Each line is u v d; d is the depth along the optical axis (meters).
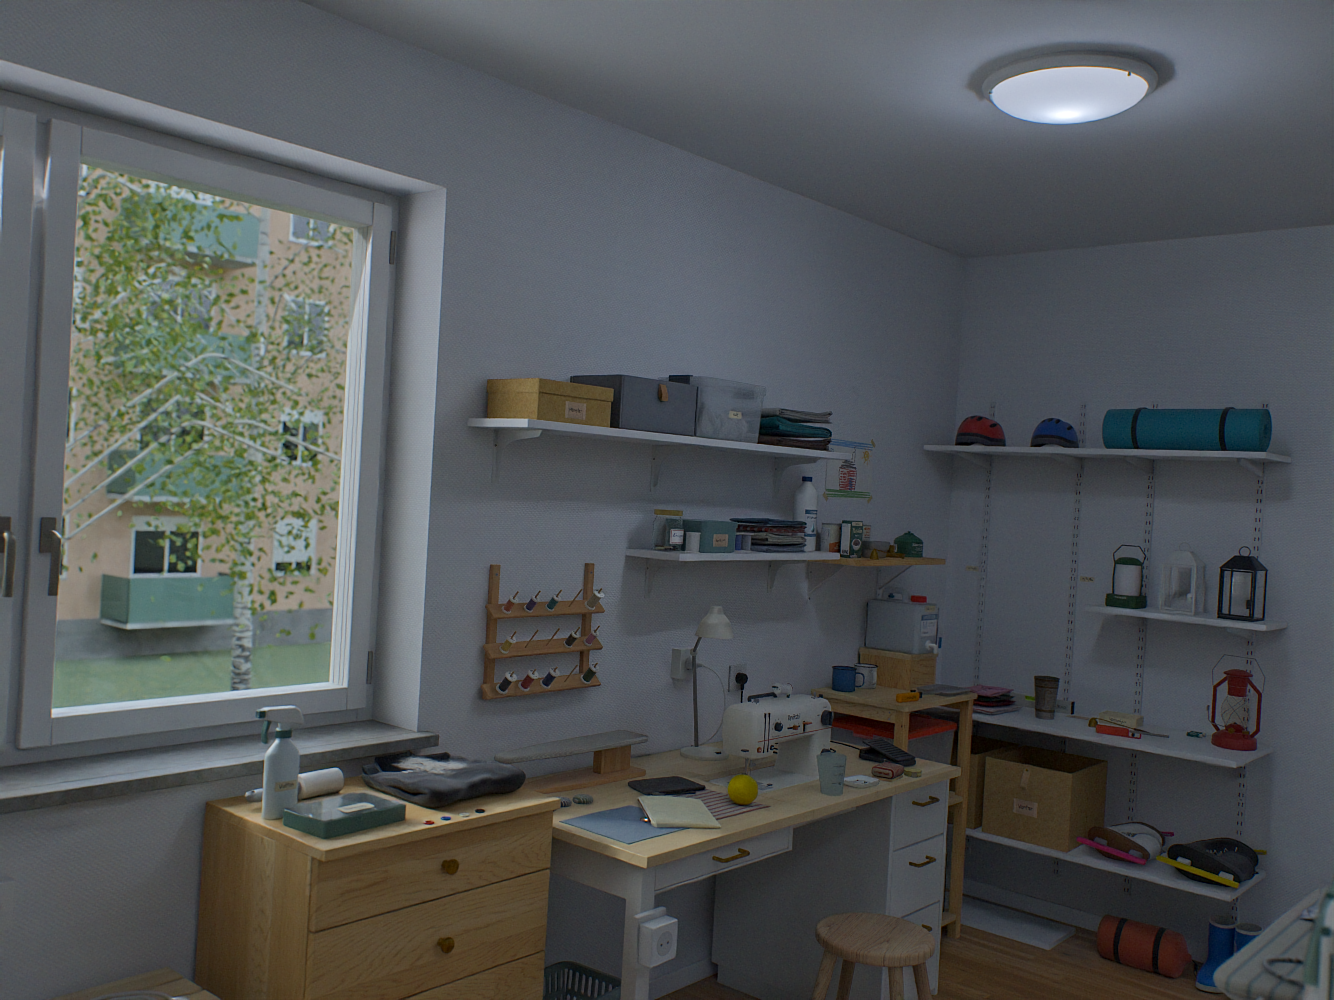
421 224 2.968
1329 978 1.469
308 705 2.875
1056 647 4.578
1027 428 4.677
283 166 2.782
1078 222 4.165
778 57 2.756
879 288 4.393
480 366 3.014
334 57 2.663
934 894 3.598
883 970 3.395
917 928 3.070
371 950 2.344
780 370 3.963
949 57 2.699
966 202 3.974
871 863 3.425
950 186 3.786
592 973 3.140
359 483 2.951
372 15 2.647
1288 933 1.922
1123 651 4.415
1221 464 4.215
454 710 3.008
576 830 2.732
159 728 2.604
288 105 2.585
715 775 3.336
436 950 2.464
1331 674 3.977
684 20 2.571
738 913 3.723
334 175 2.851
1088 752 4.489
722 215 3.697
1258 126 3.059
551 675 3.157
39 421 2.389
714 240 3.675
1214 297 4.246
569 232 3.219
